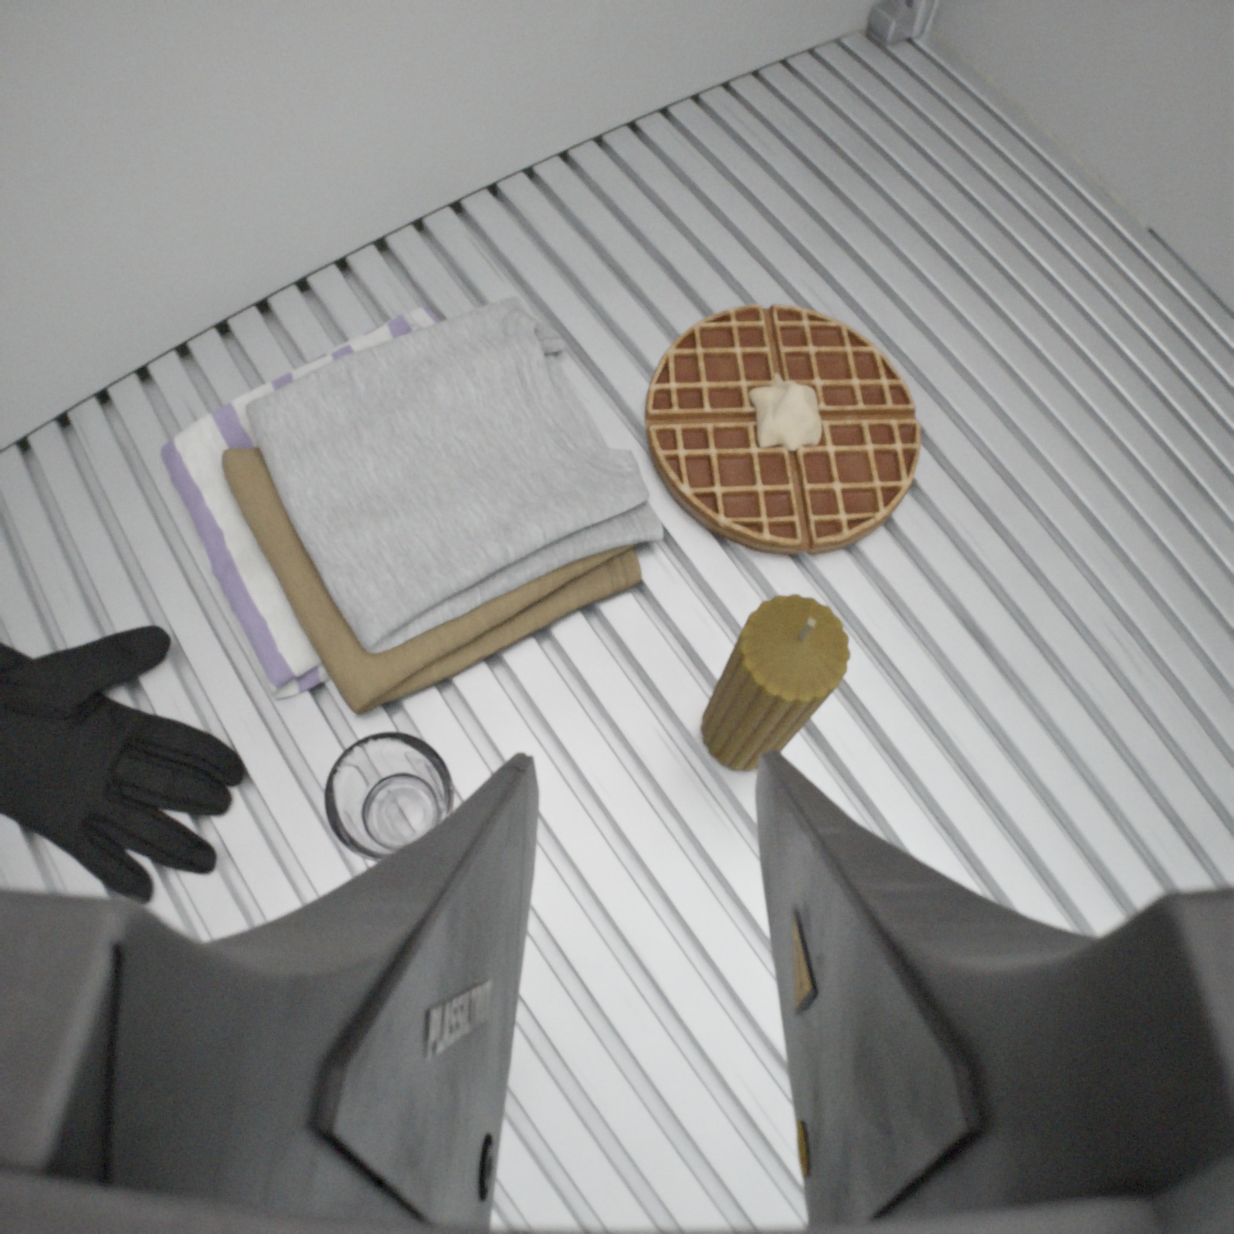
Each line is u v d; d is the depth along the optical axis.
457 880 0.097
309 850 0.528
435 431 0.596
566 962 0.526
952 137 0.749
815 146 0.732
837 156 0.730
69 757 0.527
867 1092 0.084
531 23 0.592
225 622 0.584
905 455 0.621
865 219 0.715
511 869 0.127
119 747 0.533
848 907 0.090
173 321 0.619
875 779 0.558
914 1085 0.070
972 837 0.548
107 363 0.609
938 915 0.083
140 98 0.471
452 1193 0.094
